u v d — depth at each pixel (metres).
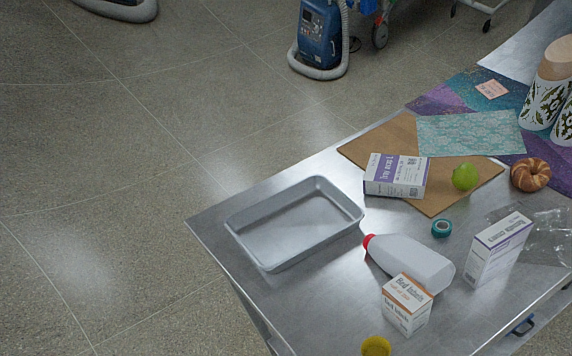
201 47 3.329
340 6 2.915
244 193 1.017
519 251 0.792
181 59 3.234
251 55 3.291
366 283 0.834
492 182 0.995
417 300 0.679
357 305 0.803
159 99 2.962
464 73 1.279
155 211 2.328
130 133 2.743
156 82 3.067
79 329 1.879
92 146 2.652
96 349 1.814
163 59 3.219
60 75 2.997
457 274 0.836
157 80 3.080
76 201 2.374
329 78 3.049
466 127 1.126
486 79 1.251
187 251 2.138
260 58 3.270
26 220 2.276
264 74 3.150
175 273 2.053
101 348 1.816
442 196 0.969
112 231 2.242
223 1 3.658
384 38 3.221
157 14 3.496
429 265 0.735
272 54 3.298
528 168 0.972
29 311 1.943
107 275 2.062
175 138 2.724
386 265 0.802
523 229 0.720
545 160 1.027
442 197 0.967
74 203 2.365
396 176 0.954
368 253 0.882
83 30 3.280
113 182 2.474
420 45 3.264
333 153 1.096
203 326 1.859
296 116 2.834
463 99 1.205
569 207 0.930
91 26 3.317
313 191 1.003
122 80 3.048
